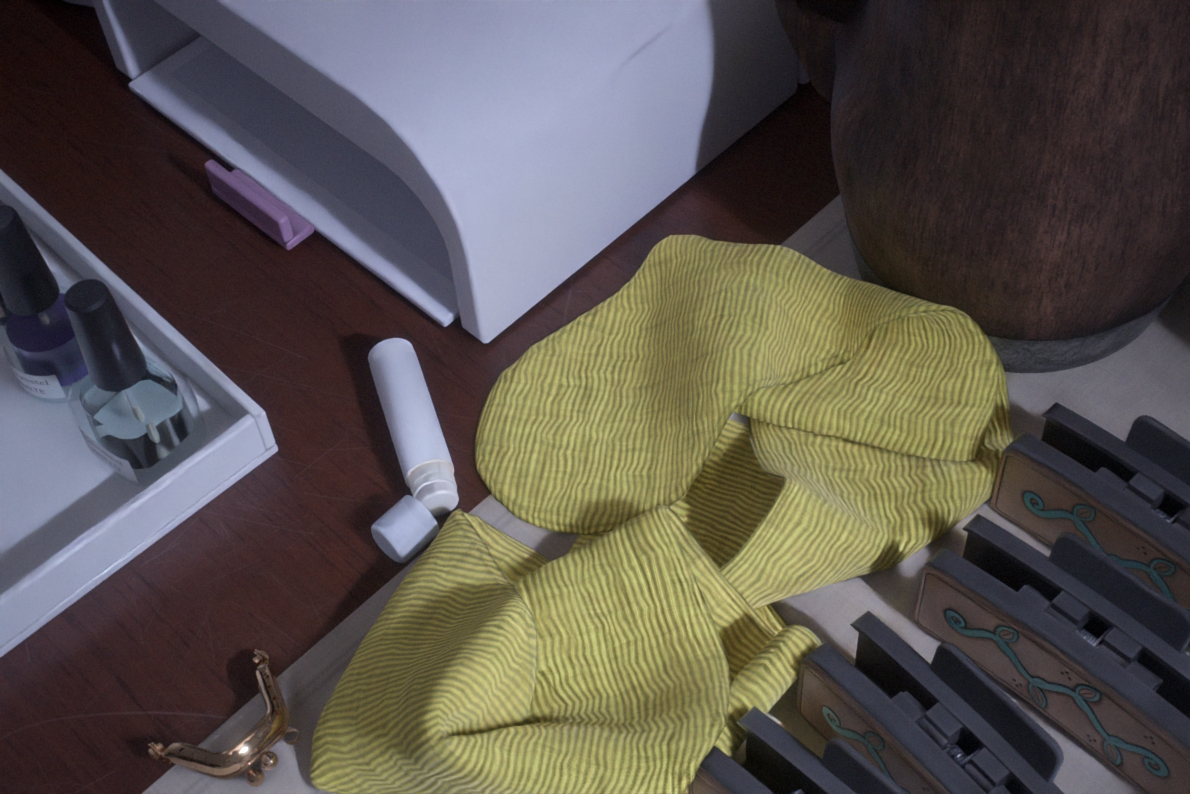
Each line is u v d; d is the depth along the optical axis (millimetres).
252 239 629
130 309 591
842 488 537
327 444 572
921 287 547
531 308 603
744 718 469
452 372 587
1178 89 472
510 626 474
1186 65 467
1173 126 480
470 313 580
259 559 546
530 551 538
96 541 530
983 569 518
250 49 575
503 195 552
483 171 545
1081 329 545
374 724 478
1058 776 488
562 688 500
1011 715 450
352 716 487
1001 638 486
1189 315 585
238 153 645
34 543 549
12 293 547
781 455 544
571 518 543
